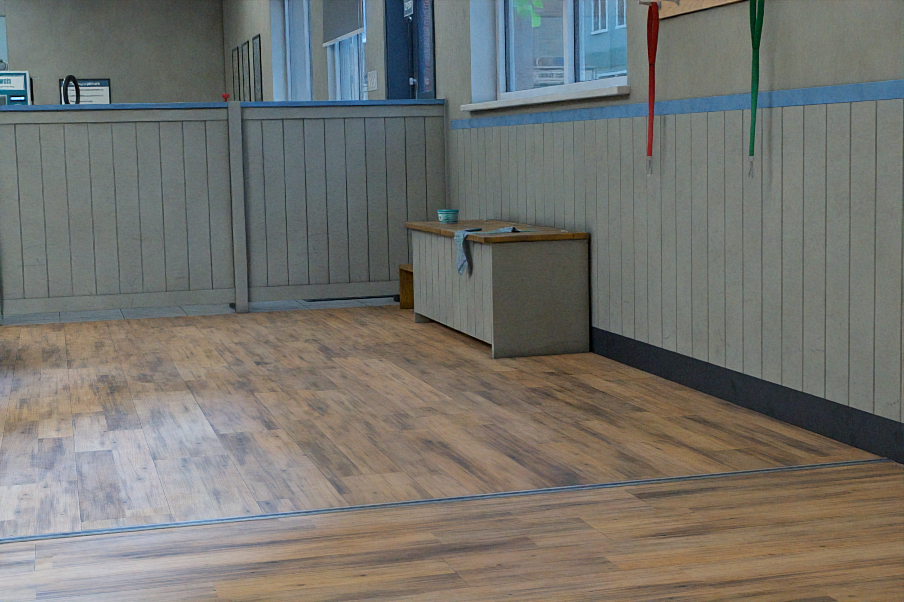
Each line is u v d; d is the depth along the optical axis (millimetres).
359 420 4157
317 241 7096
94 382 4972
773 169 3973
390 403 4422
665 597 2473
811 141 3767
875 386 3533
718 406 4240
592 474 3407
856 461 3464
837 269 3676
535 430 3949
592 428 3958
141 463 3649
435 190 7231
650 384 4654
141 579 2652
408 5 7980
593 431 3916
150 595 2555
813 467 3413
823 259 3740
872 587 2501
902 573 2577
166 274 6916
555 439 3822
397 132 7149
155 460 3681
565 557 2728
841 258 3654
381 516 3065
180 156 6877
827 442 3701
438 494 3247
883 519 2943
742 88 4138
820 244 3751
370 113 7094
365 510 3119
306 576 2646
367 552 2794
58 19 15474
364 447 3779
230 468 3566
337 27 9681
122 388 4830
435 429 3997
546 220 5824
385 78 8414
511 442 3797
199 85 15942
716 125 4298
